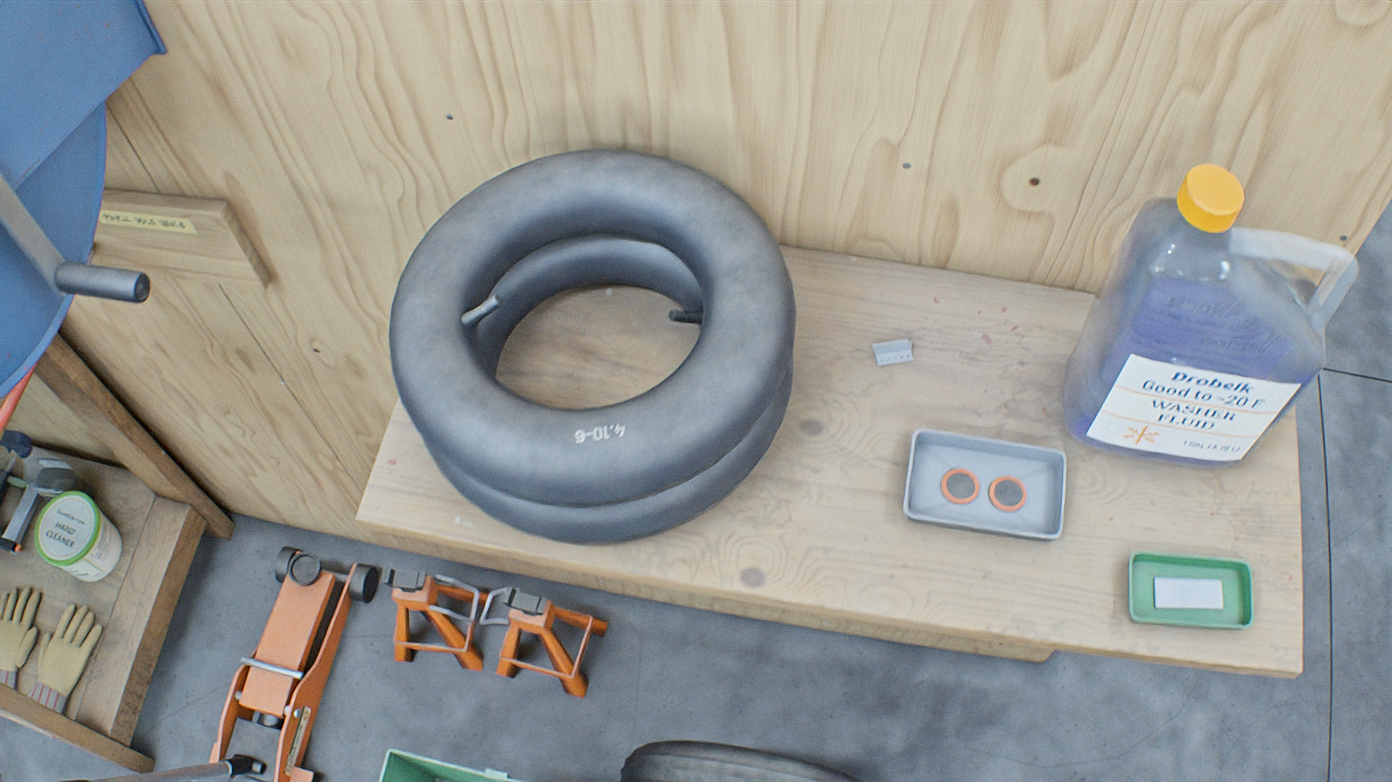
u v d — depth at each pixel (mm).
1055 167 861
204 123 1027
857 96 843
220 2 870
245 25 892
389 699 1950
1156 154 820
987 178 891
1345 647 1904
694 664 1968
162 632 1898
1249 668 811
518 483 780
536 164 902
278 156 1055
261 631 2019
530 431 777
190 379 1593
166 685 1965
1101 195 877
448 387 798
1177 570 851
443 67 903
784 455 920
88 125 878
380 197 1086
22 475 2000
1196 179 677
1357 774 1777
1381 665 1878
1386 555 1990
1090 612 840
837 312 987
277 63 931
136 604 1860
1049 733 1872
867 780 1850
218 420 1714
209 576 2078
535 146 973
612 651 1985
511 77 900
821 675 1948
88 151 886
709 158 943
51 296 871
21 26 733
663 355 972
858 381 952
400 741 1910
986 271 999
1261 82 728
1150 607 837
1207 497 883
